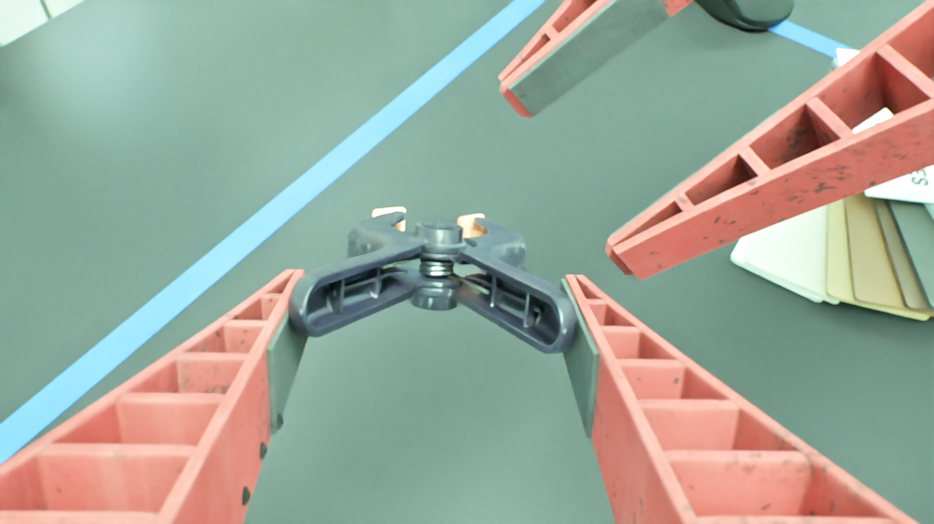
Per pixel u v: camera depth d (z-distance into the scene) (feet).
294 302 0.488
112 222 1.411
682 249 0.542
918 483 1.171
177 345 1.270
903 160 0.494
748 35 1.772
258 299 0.519
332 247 1.393
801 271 1.364
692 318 1.329
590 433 0.474
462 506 1.131
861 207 1.427
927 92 0.458
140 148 1.517
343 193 1.466
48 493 0.342
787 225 1.423
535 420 1.212
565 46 0.625
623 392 0.403
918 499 1.157
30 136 1.527
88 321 1.291
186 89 1.617
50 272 1.344
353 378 1.244
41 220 1.409
